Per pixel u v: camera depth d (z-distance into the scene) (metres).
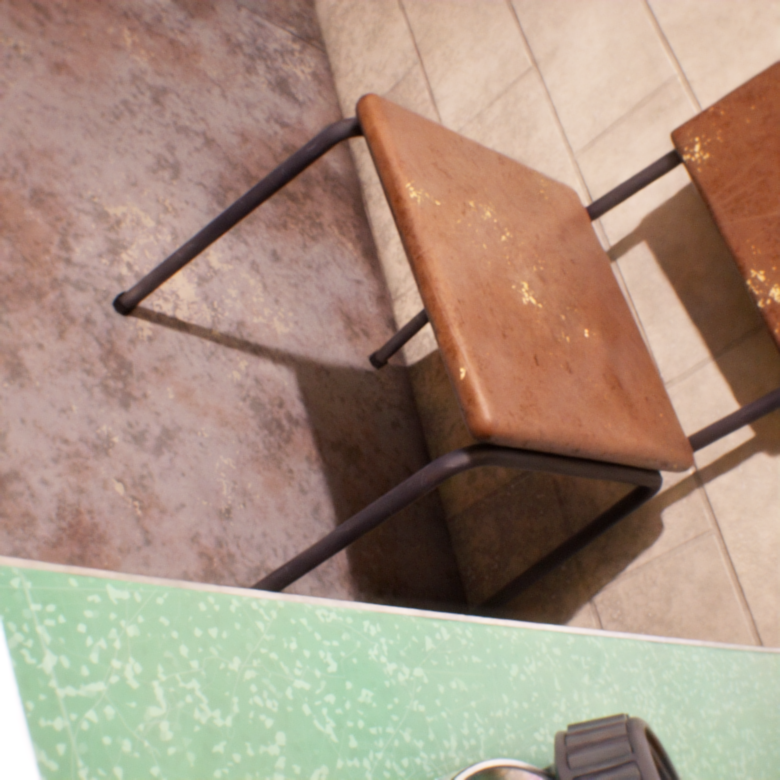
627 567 1.378
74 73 1.527
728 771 0.362
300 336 1.597
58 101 1.471
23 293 1.255
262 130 1.809
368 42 2.023
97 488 1.192
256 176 1.727
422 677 0.278
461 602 1.552
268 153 1.786
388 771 0.253
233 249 1.587
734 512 1.285
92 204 1.418
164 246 1.480
